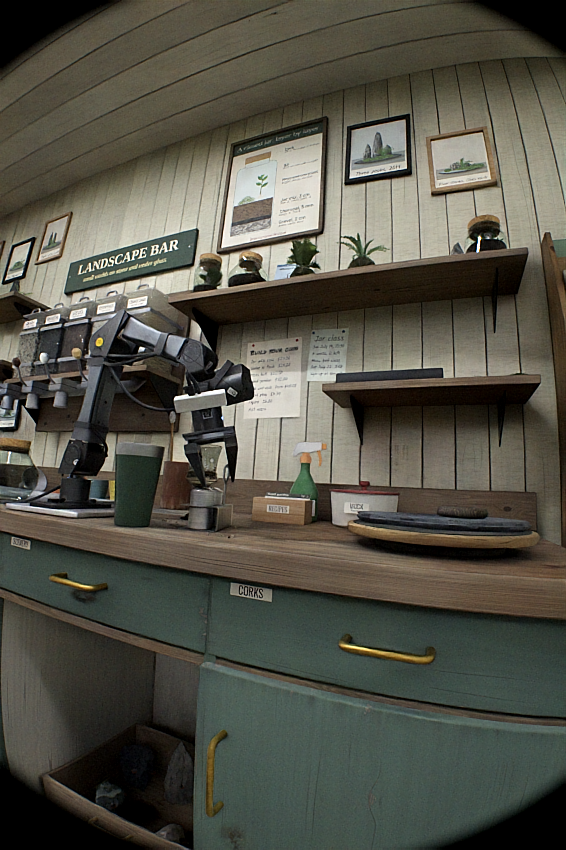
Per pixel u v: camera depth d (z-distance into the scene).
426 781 0.428
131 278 1.711
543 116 1.169
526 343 1.080
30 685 0.841
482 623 0.464
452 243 1.212
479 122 1.253
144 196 1.812
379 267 1.054
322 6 1.151
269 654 0.554
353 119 1.449
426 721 0.446
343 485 1.169
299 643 0.542
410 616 0.497
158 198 1.770
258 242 1.471
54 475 1.634
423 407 1.154
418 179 1.298
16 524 0.742
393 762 0.448
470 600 0.436
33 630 0.868
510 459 1.042
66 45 1.252
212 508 0.741
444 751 0.430
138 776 0.932
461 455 1.090
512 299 1.115
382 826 0.431
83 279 1.824
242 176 1.586
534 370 1.059
